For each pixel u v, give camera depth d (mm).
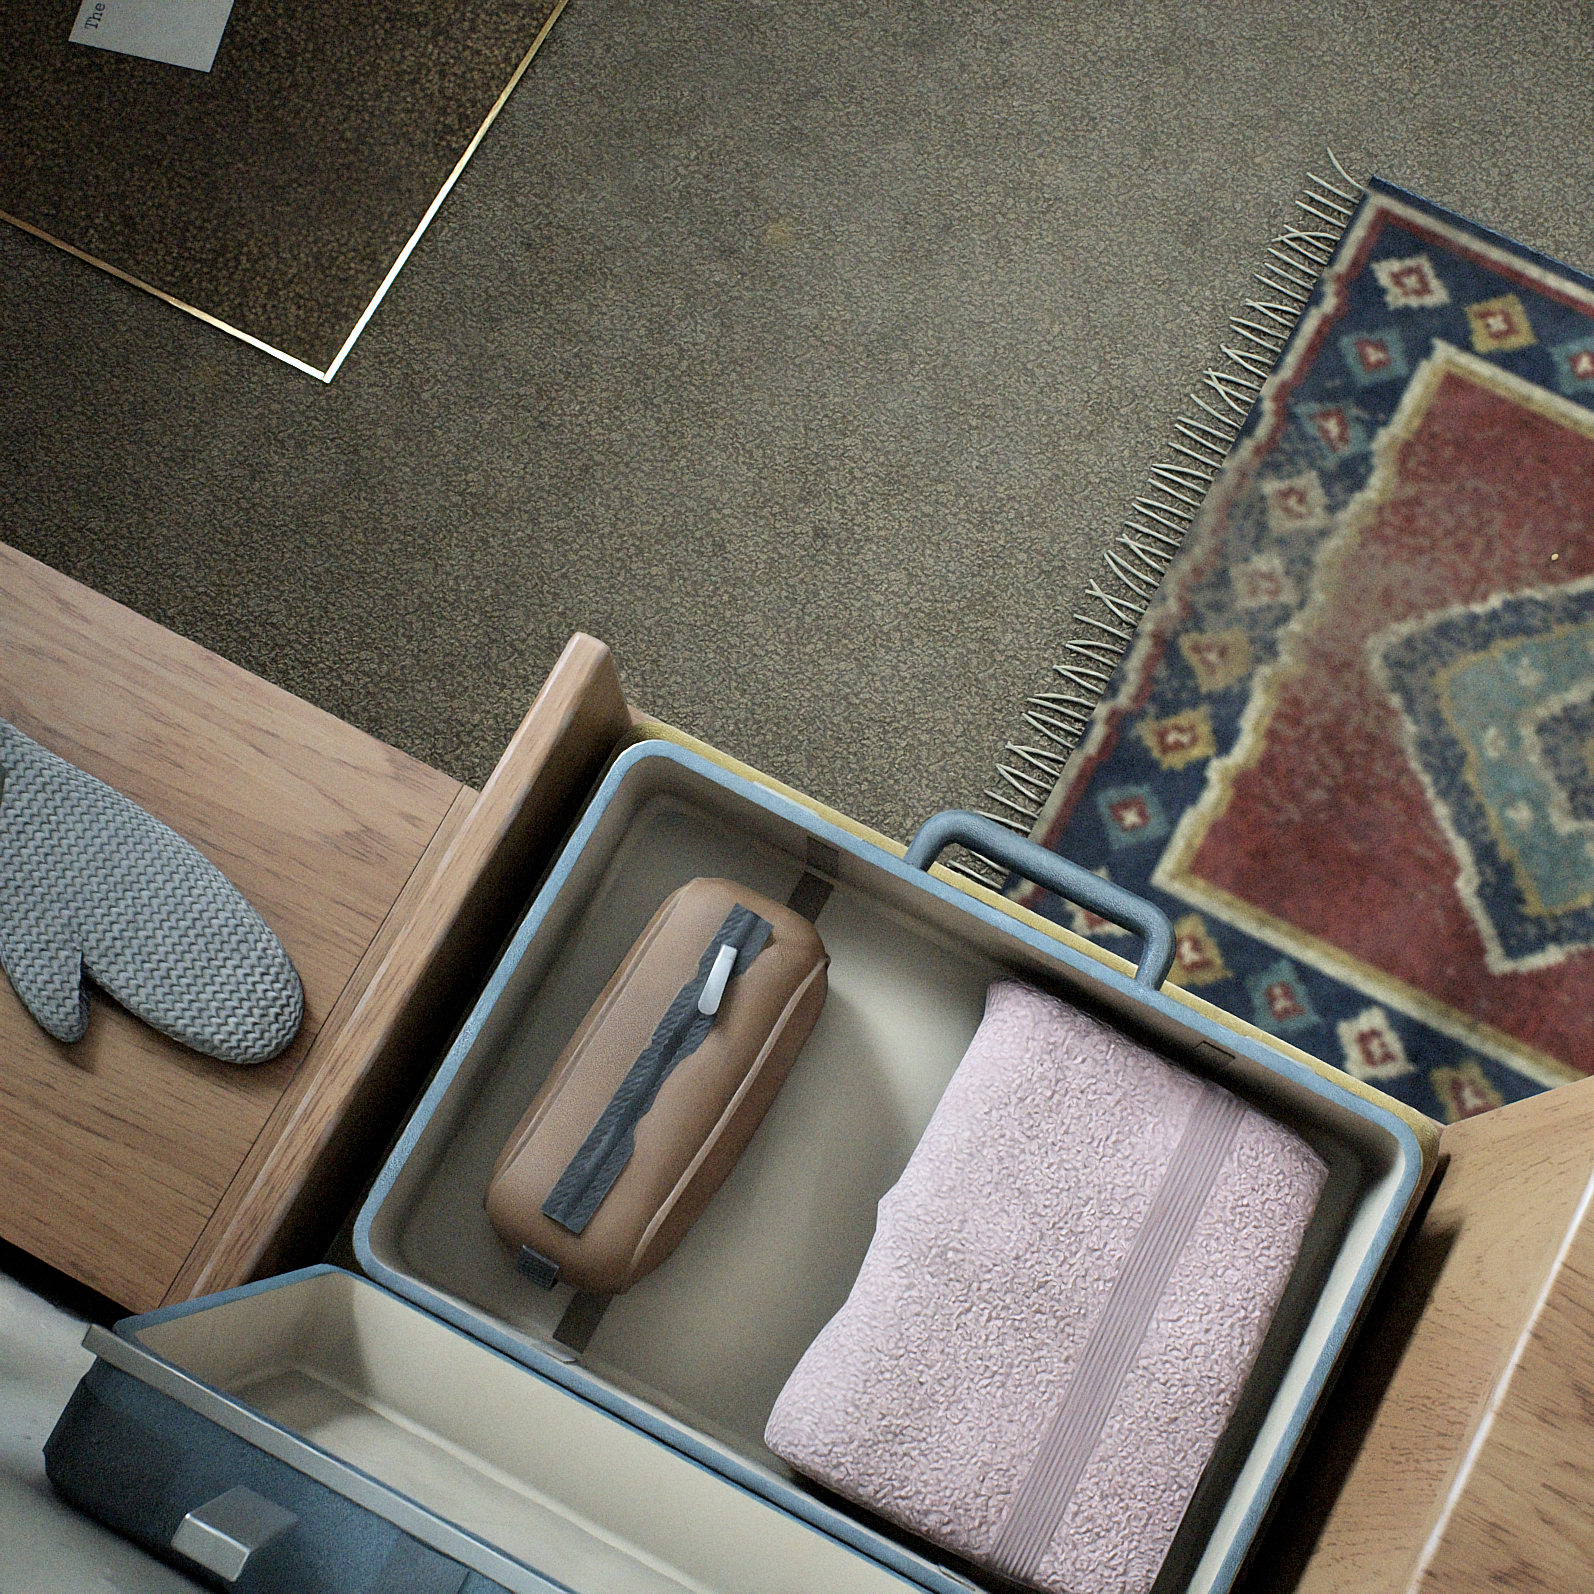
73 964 1061
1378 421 1609
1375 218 1646
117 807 1083
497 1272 1043
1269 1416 996
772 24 1689
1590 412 1611
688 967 991
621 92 1675
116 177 1655
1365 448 1605
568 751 1063
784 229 1650
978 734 1561
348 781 1100
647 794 1083
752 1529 939
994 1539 970
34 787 1083
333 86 1672
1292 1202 1009
